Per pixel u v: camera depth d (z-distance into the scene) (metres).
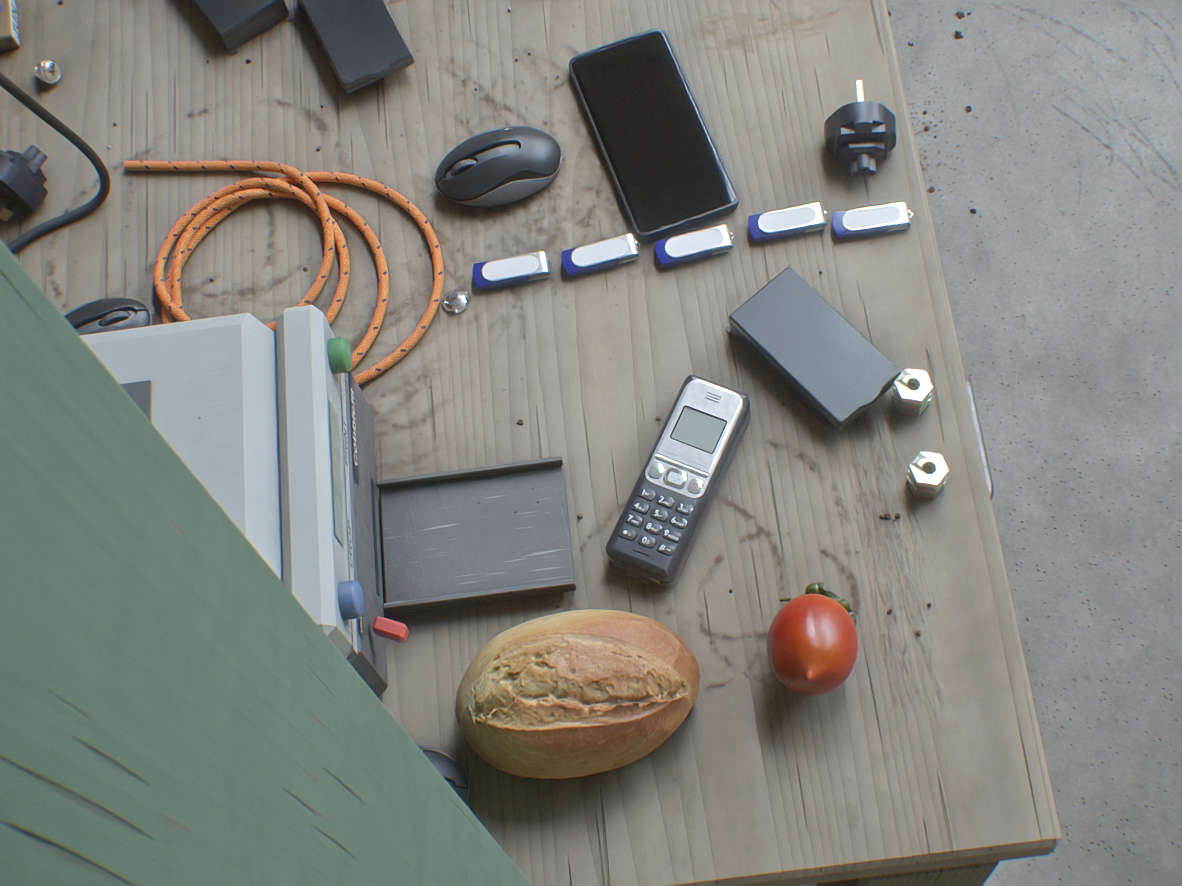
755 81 1.260
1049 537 1.995
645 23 1.290
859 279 1.188
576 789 1.064
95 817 0.221
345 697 0.382
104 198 1.259
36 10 1.347
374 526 1.107
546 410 1.169
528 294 1.206
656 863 1.042
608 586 1.115
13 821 0.195
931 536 1.109
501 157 1.217
